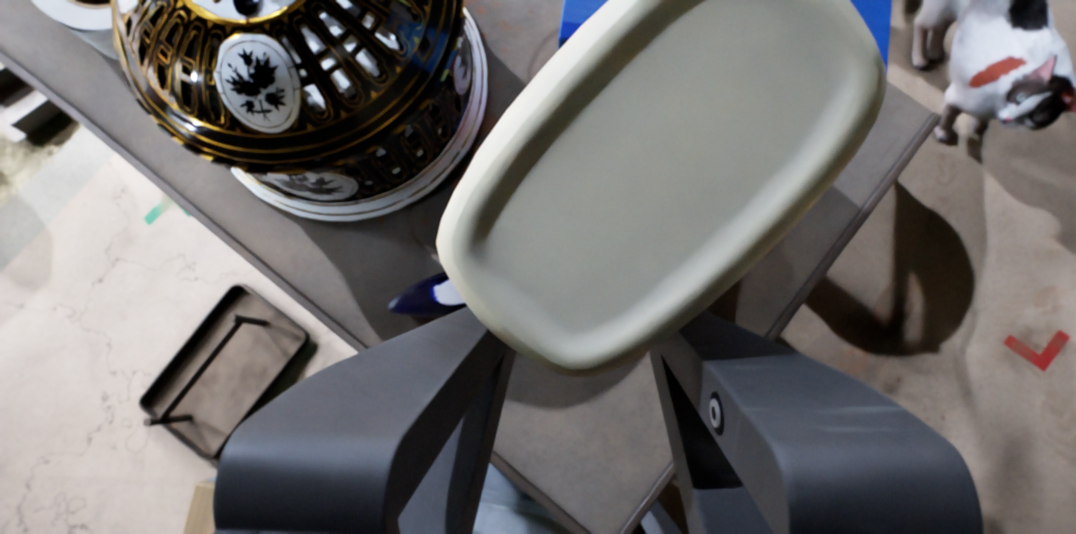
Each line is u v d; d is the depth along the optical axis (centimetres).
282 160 40.9
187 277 141.1
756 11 8.6
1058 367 133.3
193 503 56.8
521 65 55.9
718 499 10.7
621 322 9.6
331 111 39.6
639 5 8.6
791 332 135.8
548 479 50.7
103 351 139.1
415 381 9.0
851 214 53.2
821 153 8.8
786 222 9.0
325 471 7.2
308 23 37.3
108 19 52.4
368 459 7.2
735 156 9.0
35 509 134.6
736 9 8.6
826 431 7.5
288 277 53.7
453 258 9.5
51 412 137.5
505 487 118.2
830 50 8.6
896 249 137.8
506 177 9.2
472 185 9.3
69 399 137.8
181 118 40.8
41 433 136.9
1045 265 136.5
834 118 8.7
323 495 7.1
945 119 135.8
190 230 142.6
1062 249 136.9
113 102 56.4
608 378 51.7
